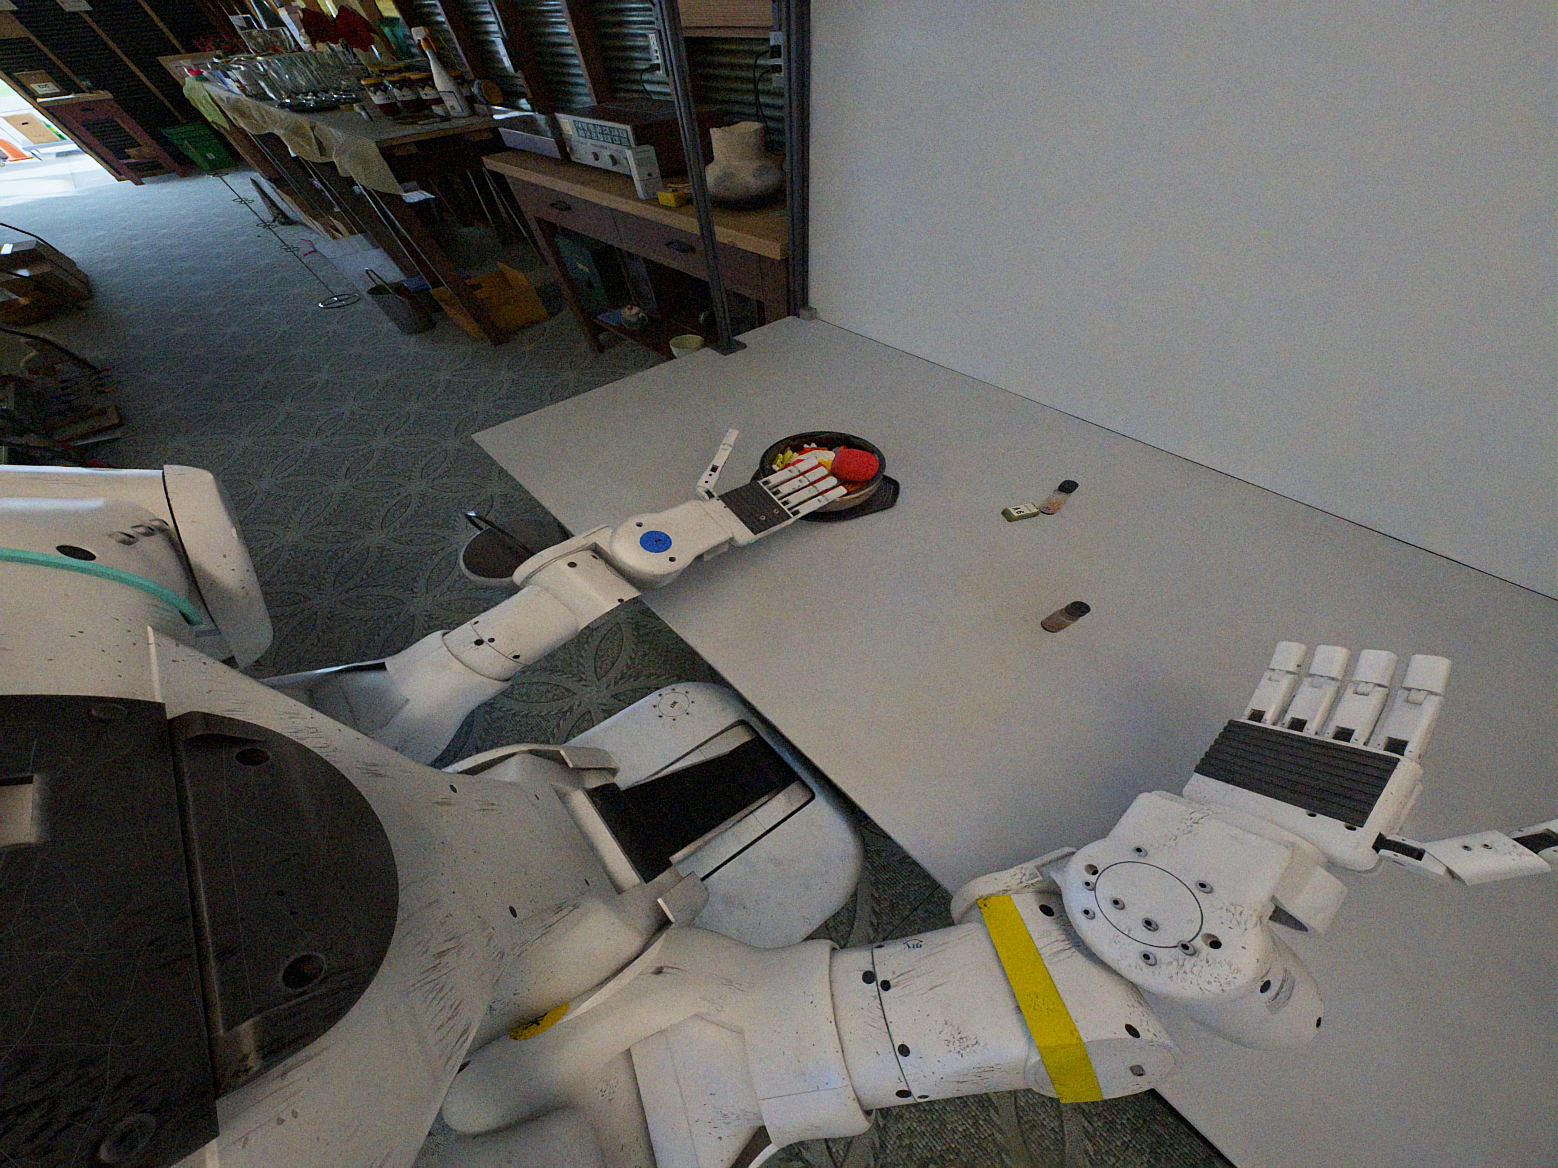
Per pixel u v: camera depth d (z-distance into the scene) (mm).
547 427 874
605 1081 238
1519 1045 342
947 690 526
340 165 1884
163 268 3485
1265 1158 316
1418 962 371
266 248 3646
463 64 2532
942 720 506
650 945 311
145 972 82
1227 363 615
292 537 1672
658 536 446
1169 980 206
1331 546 619
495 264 3191
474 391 2209
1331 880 233
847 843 706
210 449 2030
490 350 2448
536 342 2476
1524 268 420
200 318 2890
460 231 3658
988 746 487
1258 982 198
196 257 3600
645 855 428
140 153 5128
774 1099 236
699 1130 242
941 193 710
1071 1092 234
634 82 1833
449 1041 126
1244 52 441
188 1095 75
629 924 294
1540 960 368
